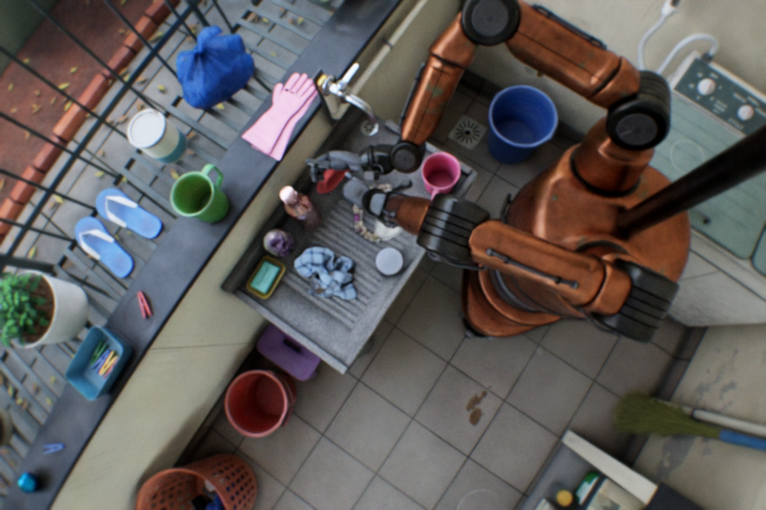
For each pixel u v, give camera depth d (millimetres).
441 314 1953
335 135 1339
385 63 1403
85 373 1064
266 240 1203
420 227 667
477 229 611
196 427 1810
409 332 1950
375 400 1907
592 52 656
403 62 1533
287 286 1322
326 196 1367
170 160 1138
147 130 1049
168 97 2278
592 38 651
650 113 661
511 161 2012
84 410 1050
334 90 1057
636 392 1814
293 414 1925
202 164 2179
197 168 2178
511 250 610
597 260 619
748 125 1146
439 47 707
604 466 1371
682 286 1470
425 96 764
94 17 2439
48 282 1006
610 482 1346
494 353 1901
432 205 637
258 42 2293
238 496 1629
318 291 1306
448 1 1559
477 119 2117
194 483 1880
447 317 1948
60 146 960
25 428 1997
